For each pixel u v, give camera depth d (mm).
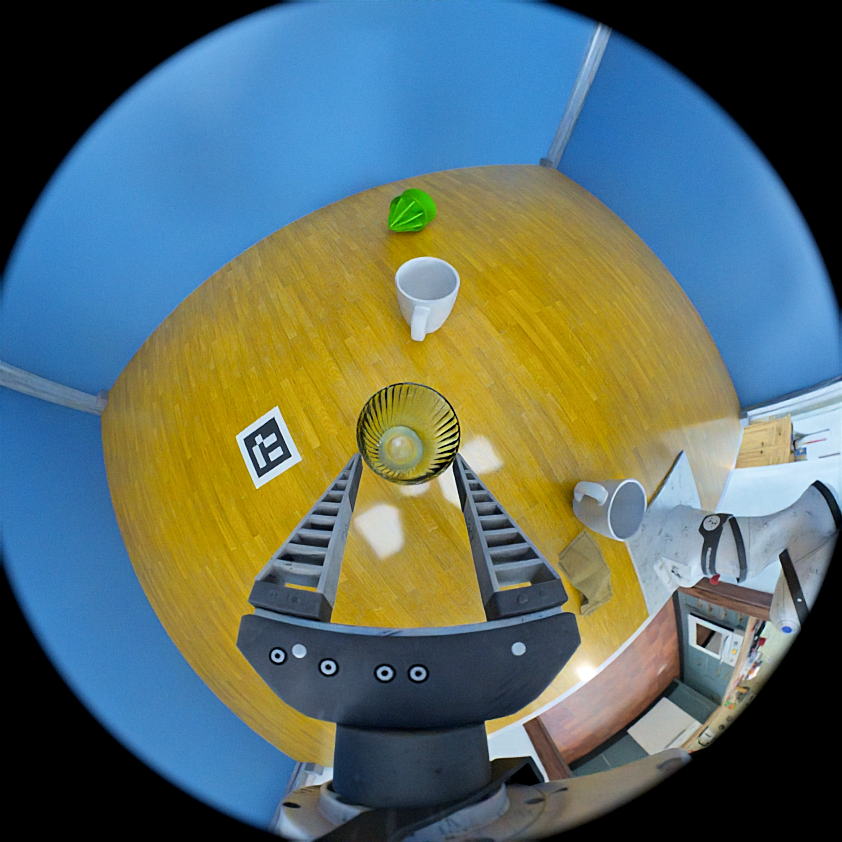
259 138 200
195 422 348
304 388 360
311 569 99
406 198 346
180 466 331
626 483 255
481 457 343
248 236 401
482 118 327
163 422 346
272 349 373
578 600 295
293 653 58
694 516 251
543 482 336
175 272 330
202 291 407
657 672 756
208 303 399
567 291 405
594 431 351
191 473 330
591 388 366
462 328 381
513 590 90
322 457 341
